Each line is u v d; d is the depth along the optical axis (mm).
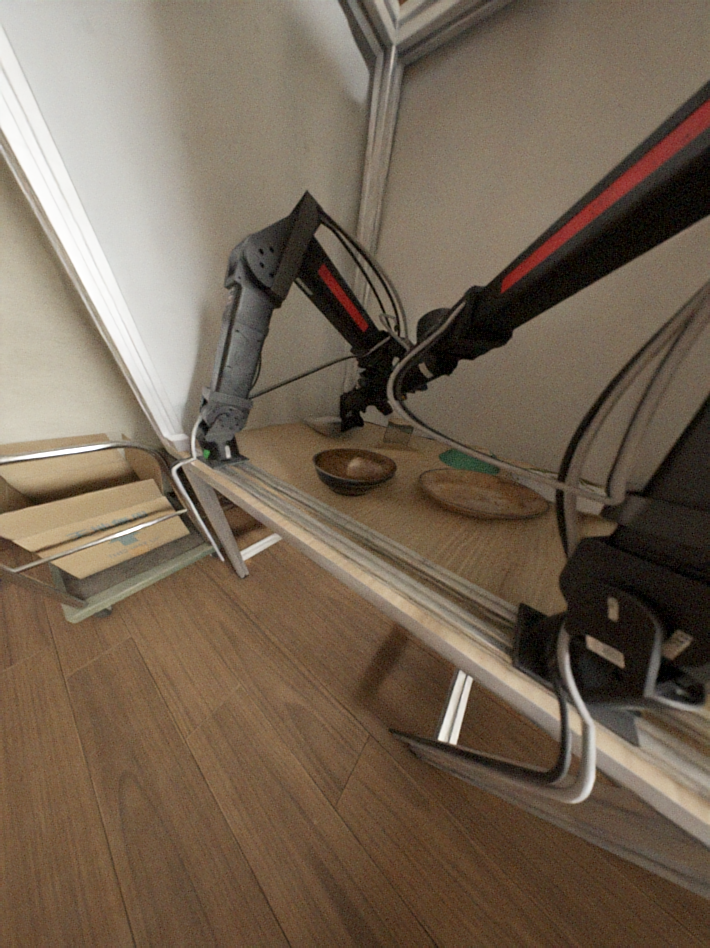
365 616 924
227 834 479
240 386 338
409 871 464
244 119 349
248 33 311
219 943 391
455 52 387
